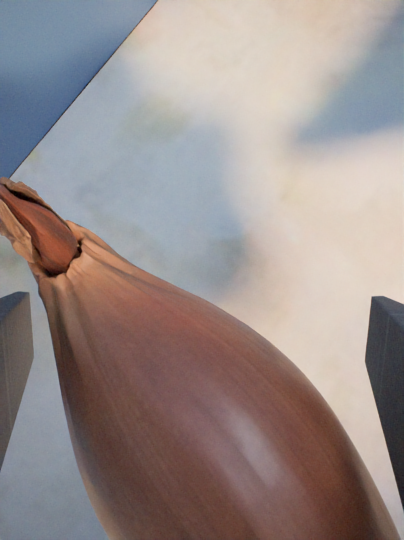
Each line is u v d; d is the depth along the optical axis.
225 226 0.328
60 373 0.137
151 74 0.345
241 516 0.124
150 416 0.127
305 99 0.341
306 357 0.314
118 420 0.128
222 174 0.333
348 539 0.127
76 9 0.309
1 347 0.131
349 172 0.333
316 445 0.128
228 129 0.338
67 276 0.137
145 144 0.337
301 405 0.130
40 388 0.313
